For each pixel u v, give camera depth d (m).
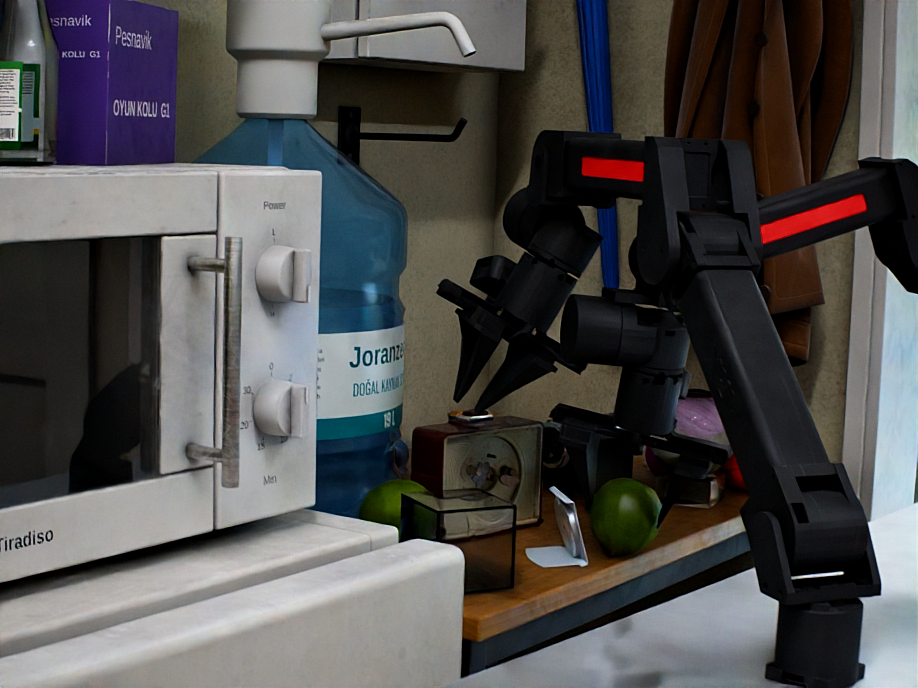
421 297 2.151
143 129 1.215
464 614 1.391
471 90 2.197
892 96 1.929
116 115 1.158
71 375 1.053
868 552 1.164
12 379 1.012
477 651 1.424
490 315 1.531
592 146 1.442
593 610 1.597
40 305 1.025
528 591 1.468
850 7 1.928
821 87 1.959
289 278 1.176
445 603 1.215
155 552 1.161
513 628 1.478
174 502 1.133
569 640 1.253
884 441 2.004
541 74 2.209
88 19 1.133
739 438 1.218
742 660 1.211
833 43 1.937
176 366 1.122
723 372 1.236
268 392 1.188
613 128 2.155
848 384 1.992
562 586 1.490
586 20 2.088
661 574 1.710
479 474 1.644
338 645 1.113
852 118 1.967
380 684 1.158
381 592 1.148
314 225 1.228
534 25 2.208
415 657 1.190
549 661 1.200
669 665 1.196
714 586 1.419
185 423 1.135
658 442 1.557
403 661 1.178
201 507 1.156
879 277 1.961
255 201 1.171
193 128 1.773
